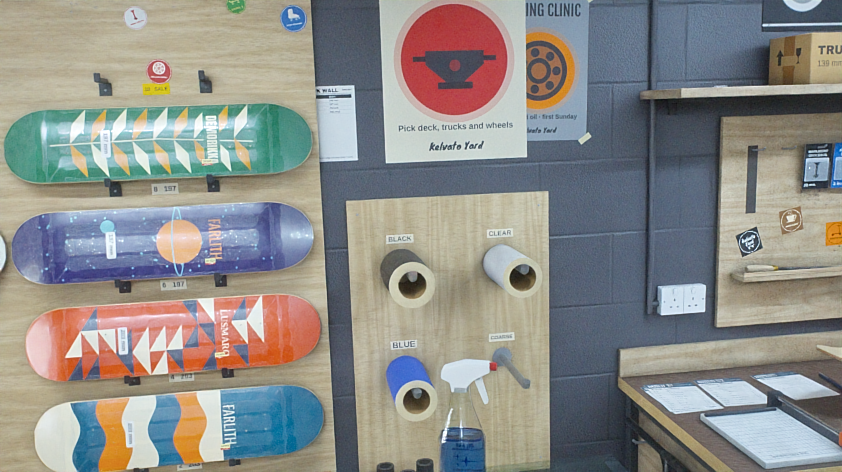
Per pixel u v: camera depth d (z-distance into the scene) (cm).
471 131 224.7
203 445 218.6
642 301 241.9
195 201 214.0
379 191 223.5
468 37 220.3
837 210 244.5
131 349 211.7
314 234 220.6
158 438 216.9
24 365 213.9
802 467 179.9
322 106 216.9
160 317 213.4
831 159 241.4
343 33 214.9
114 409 215.9
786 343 249.7
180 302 214.9
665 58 230.5
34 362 210.8
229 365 215.9
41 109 204.1
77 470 213.9
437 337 231.3
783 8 233.3
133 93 207.0
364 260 224.1
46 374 210.2
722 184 237.0
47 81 203.2
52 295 212.0
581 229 234.9
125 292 214.7
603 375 243.8
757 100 237.2
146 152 204.1
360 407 231.0
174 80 208.1
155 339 212.7
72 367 209.5
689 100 219.4
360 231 222.5
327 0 212.8
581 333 240.4
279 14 209.6
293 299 220.3
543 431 241.6
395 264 206.4
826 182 239.7
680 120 234.3
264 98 212.5
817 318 249.6
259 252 212.6
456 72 221.3
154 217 209.3
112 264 206.9
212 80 209.6
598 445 247.4
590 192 233.5
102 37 203.6
